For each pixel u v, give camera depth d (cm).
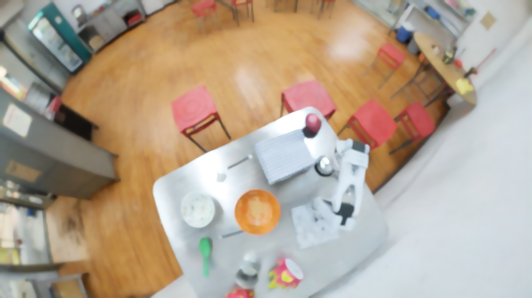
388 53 127.6
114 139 141.6
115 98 164.9
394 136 144.0
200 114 97.2
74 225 97.8
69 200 108.5
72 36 148.5
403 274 27.4
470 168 38.0
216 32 206.2
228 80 167.1
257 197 52.0
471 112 77.2
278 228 49.7
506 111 28.4
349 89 164.5
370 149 99.3
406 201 66.1
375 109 100.1
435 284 16.5
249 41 194.2
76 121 105.5
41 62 105.3
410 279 23.9
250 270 44.0
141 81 173.3
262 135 61.9
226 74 170.6
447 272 16.3
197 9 159.3
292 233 49.1
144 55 196.3
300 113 65.5
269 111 152.2
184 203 48.0
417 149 134.5
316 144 60.6
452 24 117.4
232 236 48.5
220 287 41.3
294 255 46.2
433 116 156.4
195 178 55.5
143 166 131.1
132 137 142.4
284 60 179.0
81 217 103.7
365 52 193.7
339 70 175.4
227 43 193.5
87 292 66.4
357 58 186.6
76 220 100.9
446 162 62.3
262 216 50.5
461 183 37.6
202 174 56.2
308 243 46.6
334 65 178.4
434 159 80.5
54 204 101.3
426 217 41.9
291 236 48.7
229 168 56.6
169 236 47.2
